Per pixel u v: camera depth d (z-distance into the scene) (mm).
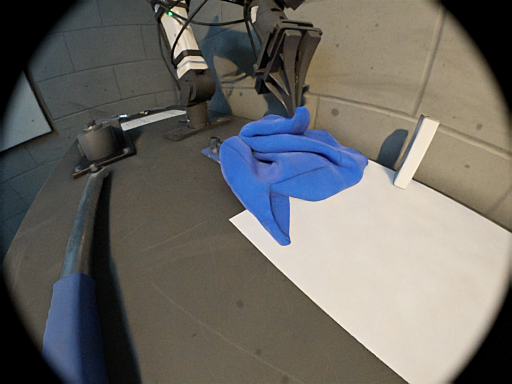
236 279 122
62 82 517
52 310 64
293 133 257
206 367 75
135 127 535
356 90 273
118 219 168
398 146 260
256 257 137
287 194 182
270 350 84
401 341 77
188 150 320
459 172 192
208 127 430
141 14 589
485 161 156
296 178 178
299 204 190
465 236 138
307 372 73
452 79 152
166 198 199
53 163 637
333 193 192
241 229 161
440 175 219
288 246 145
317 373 72
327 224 165
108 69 638
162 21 275
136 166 274
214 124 442
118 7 504
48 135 570
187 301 106
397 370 65
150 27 655
